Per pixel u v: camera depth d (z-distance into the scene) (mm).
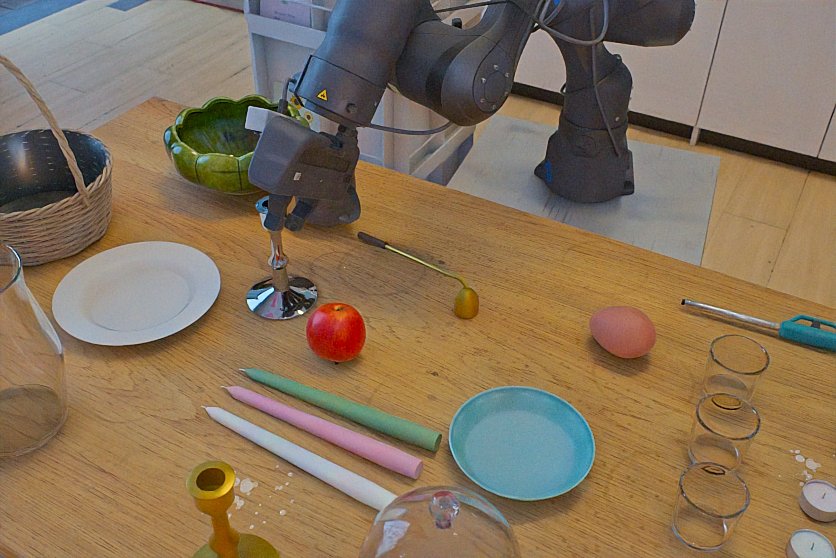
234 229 1160
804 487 815
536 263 1109
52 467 838
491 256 1120
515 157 1624
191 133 1274
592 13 1305
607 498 818
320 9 1397
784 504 815
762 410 911
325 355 934
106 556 761
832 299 2277
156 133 1367
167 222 1171
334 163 974
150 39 3566
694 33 2686
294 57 1495
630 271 1099
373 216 1190
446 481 831
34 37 3566
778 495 823
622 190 1518
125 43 3530
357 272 1089
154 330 972
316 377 940
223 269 1090
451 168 1766
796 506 813
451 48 896
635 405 914
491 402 895
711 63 2722
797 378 949
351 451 852
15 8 3816
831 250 2452
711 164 1614
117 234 1147
